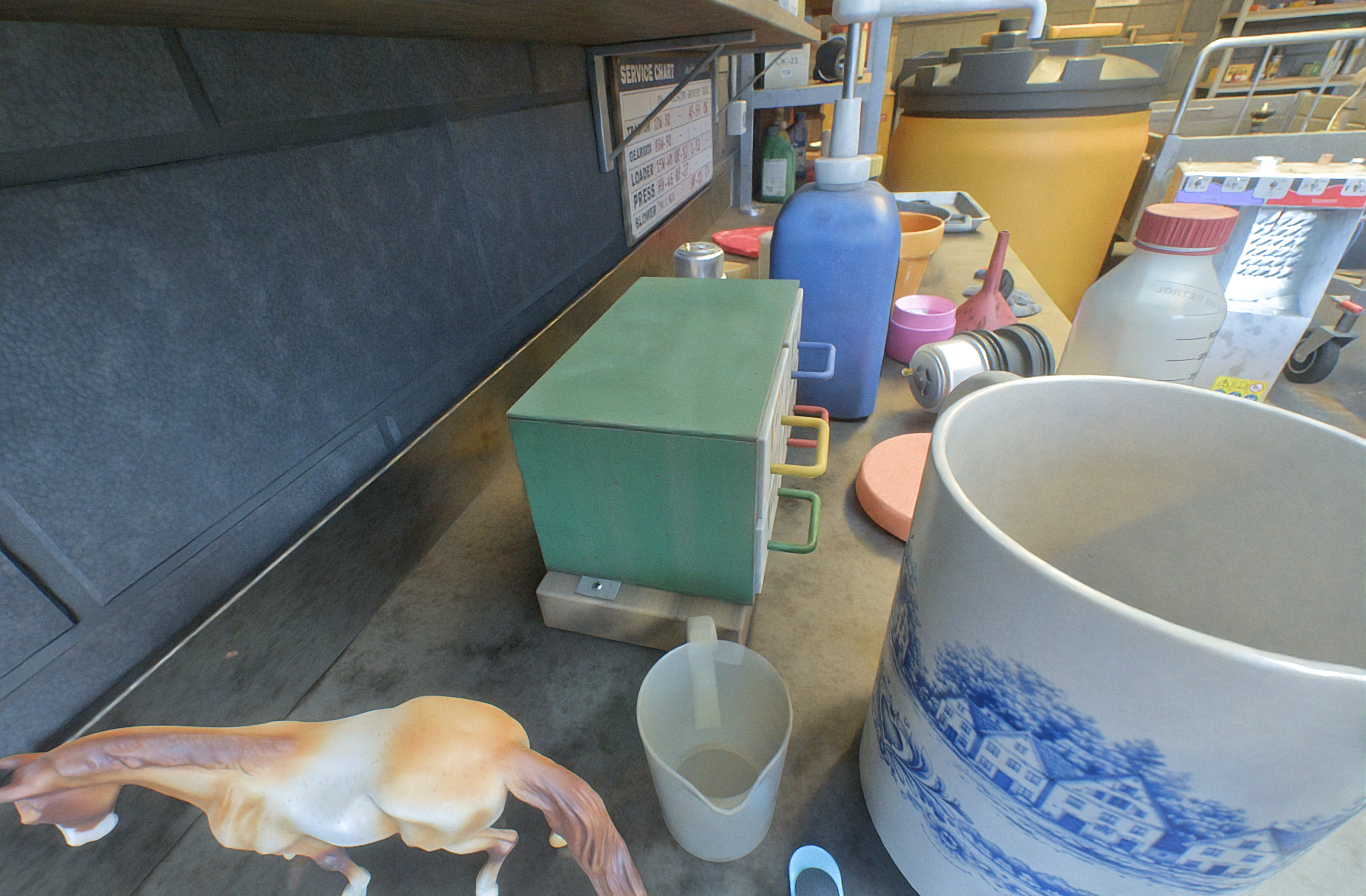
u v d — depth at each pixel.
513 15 0.353
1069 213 2.130
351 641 0.423
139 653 0.307
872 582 0.436
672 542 0.362
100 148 0.274
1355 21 4.140
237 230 0.335
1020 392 0.241
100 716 0.274
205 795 0.219
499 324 0.617
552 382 0.370
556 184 0.699
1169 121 3.412
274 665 0.361
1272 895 0.263
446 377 0.533
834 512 0.506
